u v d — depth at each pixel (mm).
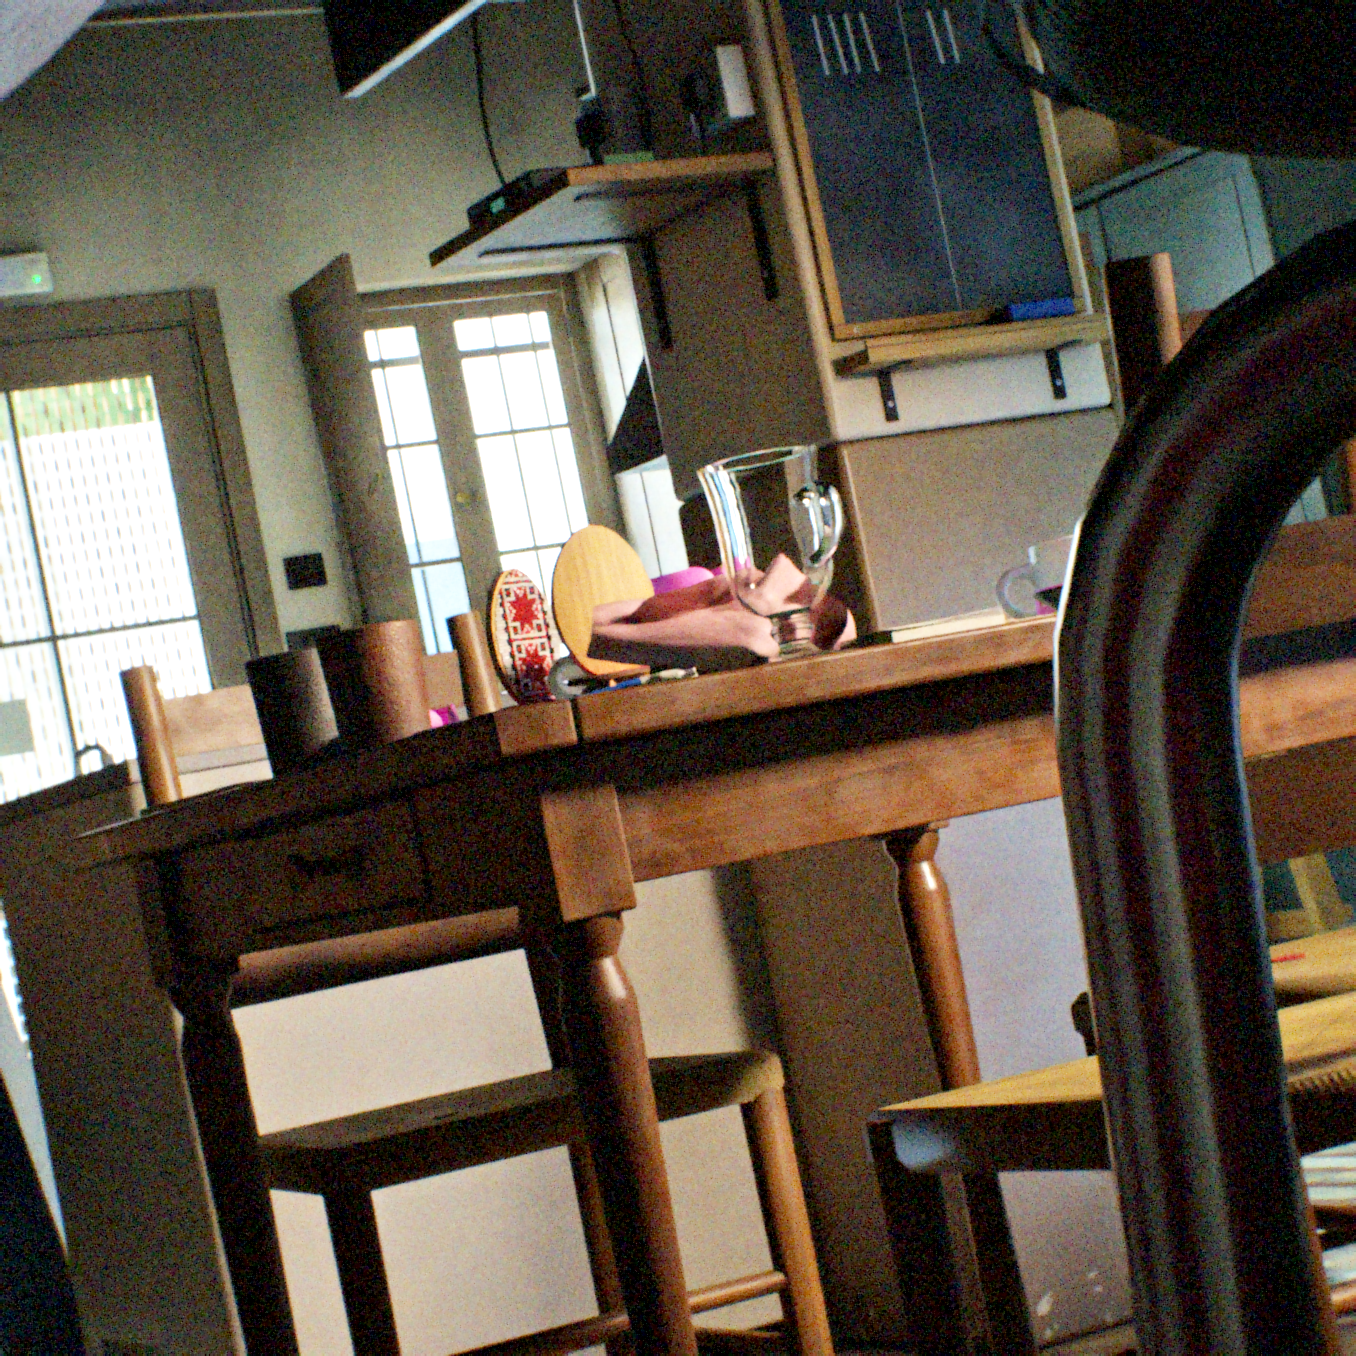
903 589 3805
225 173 8127
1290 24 324
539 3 8608
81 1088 4107
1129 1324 3813
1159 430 399
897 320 3839
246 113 8175
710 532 4067
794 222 3807
